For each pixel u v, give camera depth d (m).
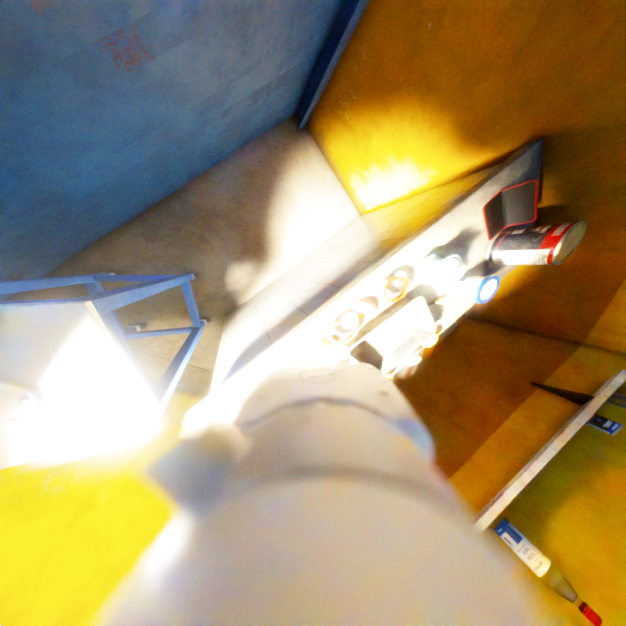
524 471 0.682
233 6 0.343
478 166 0.617
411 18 0.448
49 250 0.619
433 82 0.516
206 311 1.051
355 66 0.588
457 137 0.586
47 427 0.296
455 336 1.439
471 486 0.848
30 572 0.435
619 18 0.320
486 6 0.381
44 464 0.588
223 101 0.521
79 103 0.326
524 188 0.459
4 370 0.246
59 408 0.292
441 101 0.539
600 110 0.403
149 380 1.077
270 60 0.500
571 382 0.923
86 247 0.738
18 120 0.297
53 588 0.436
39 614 0.404
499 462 0.857
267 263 1.086
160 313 0.956
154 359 1.040
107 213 0.639
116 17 0.262
